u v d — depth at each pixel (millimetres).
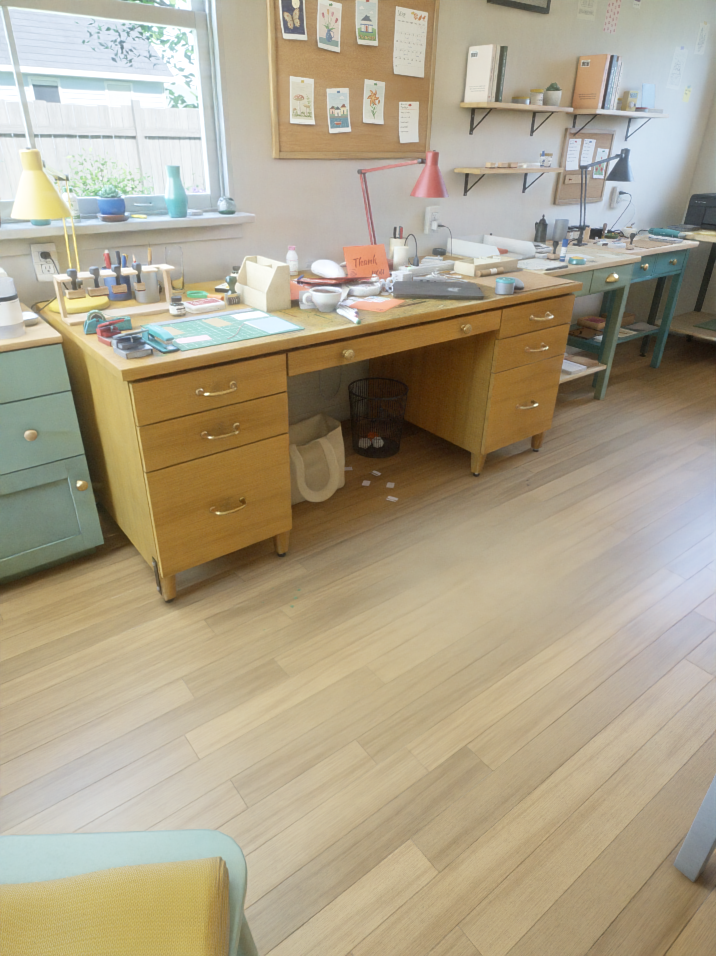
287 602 1863
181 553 1766
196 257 2298
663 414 3210
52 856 762
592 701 1555
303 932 1092
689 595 1927
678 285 3622
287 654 1677
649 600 1903
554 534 2213
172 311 1858
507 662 1666
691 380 3680
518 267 2695
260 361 1675
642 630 1785
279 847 1222
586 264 2792
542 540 2178
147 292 1985
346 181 2558
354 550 2104
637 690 1589
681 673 1643
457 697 1558
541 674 1631
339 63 2329
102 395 1715
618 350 4183
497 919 1116
